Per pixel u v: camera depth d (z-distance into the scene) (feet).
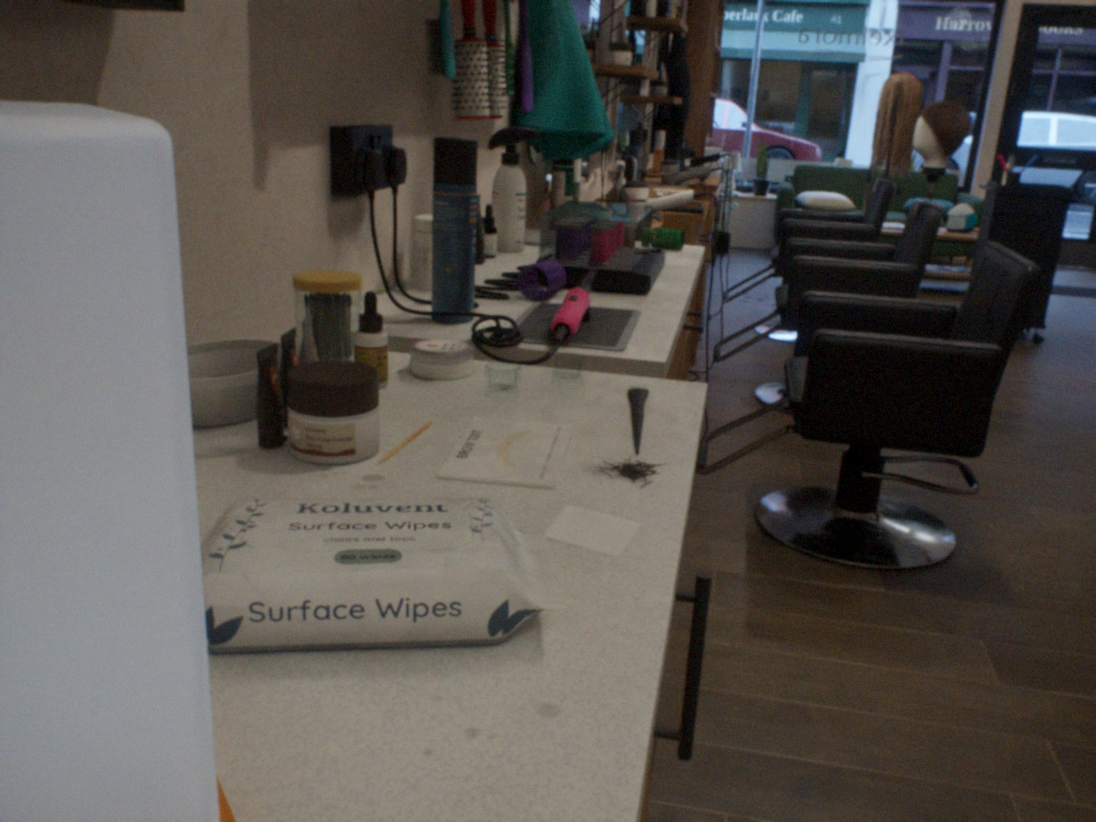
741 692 6.811
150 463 0.872
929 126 12.230
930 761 6.182
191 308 3.121
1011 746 6.371
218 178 3.198
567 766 1.448
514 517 2.295
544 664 1.706
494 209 6.117
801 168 27.241
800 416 8.461
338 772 1.411
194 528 0.917
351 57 4.141
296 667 1.660
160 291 0.833
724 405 13.344
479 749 1.476
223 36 3.136
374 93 4.435
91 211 0.788
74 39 2.456
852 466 9.290
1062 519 10.072
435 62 4.836
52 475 0.831
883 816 5.676
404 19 4.707
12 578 0.838
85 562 0.867
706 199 14.548
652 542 2.201
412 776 1.410
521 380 3.407
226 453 2.600
